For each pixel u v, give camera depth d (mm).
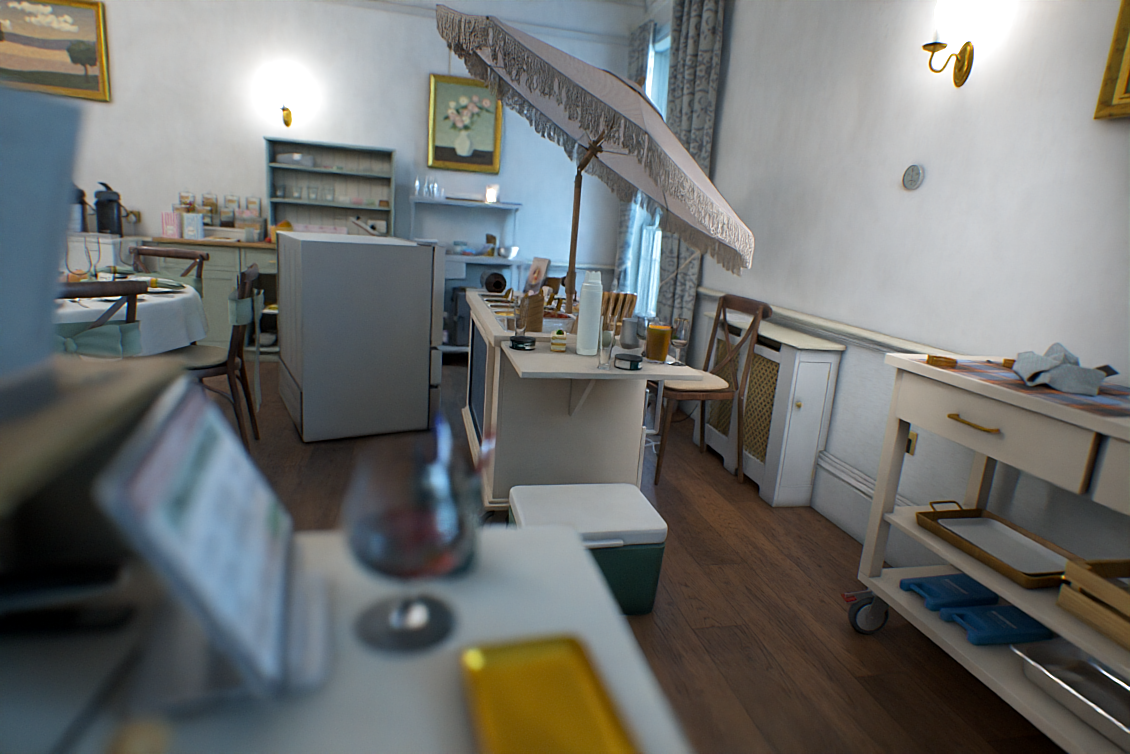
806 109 3068
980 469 1979
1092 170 1763
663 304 4341
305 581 567
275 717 428
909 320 2400
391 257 3209
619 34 5254
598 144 2576
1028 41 1957
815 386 2782
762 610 2068
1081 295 1784
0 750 387
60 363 544
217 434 538
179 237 4452
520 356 1908
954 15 2230
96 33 4437
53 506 581
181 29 4569
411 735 422
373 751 407
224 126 4765
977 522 1863
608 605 584
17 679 443
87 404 446
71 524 588
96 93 4517
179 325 2581
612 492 2162
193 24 4579
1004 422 1501
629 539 1911
